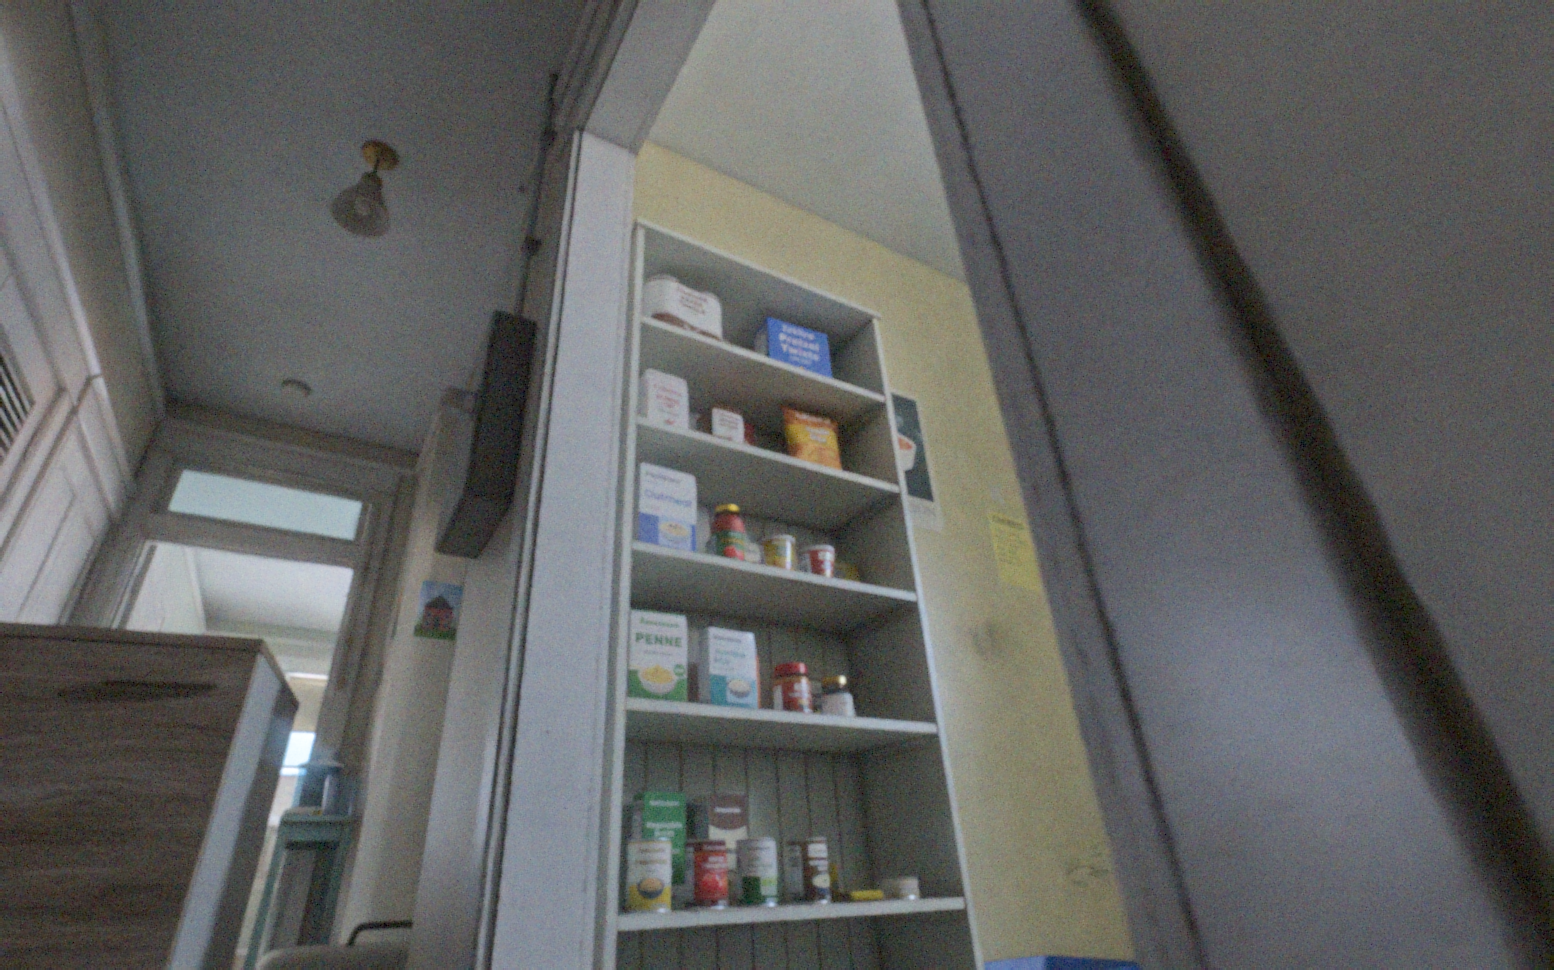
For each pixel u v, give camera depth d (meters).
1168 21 0.343
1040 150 0.370
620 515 1.463
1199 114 0.318
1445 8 0.246
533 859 1.021
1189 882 0.237
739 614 1.787
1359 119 0.262
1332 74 0.273
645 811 1.399
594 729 1.153
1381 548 0.228
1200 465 0.264
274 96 2.369
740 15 2.199
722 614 1.783
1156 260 0.298
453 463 1.736
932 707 1.630
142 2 2.113
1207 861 0.233
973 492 2.576
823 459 1.926
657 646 1.438
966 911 1.432
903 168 2.694
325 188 2.681
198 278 3.044
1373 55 0.262
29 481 2.384
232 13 2.145
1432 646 0.213
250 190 2.677
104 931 0.801
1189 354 0.277
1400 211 0.244
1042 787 2.112
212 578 5.846
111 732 0.883
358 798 3.137
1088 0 0.391
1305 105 0.279
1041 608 2.476
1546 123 0.217
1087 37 0.360
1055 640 2.437
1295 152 0.278
